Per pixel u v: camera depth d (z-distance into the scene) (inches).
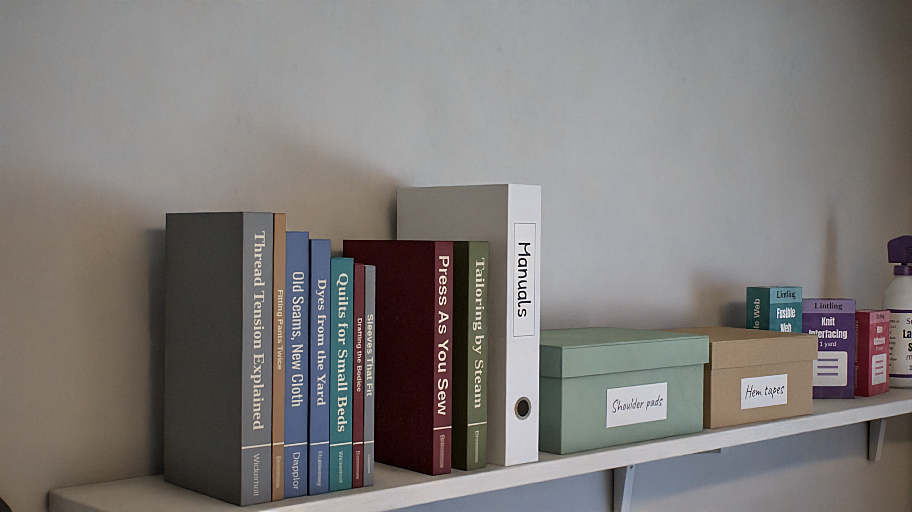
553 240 62.50
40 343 44.04
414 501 45.69
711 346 59.65
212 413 43.02
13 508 43.46
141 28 46.55
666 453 56.11
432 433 47.34
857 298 83.42
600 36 64.73
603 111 65.00
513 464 49.74
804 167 78.58
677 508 70.00
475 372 48.65
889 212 86.24
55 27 44.22
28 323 43.72
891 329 77.42
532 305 50.33
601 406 53.93
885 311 74.83
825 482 80.98
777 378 63.29
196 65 48.20
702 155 71.07
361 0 53.76
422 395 47.82
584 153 64.02
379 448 50.03
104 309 45.71
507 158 60.13
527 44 60.96
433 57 56.70
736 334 64.60
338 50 52.95
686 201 70.10
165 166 47.34
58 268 44.45
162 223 47.30
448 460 47.83
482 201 50.39
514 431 49.74
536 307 50.51
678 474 70.01
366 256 50.72
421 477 47.06
